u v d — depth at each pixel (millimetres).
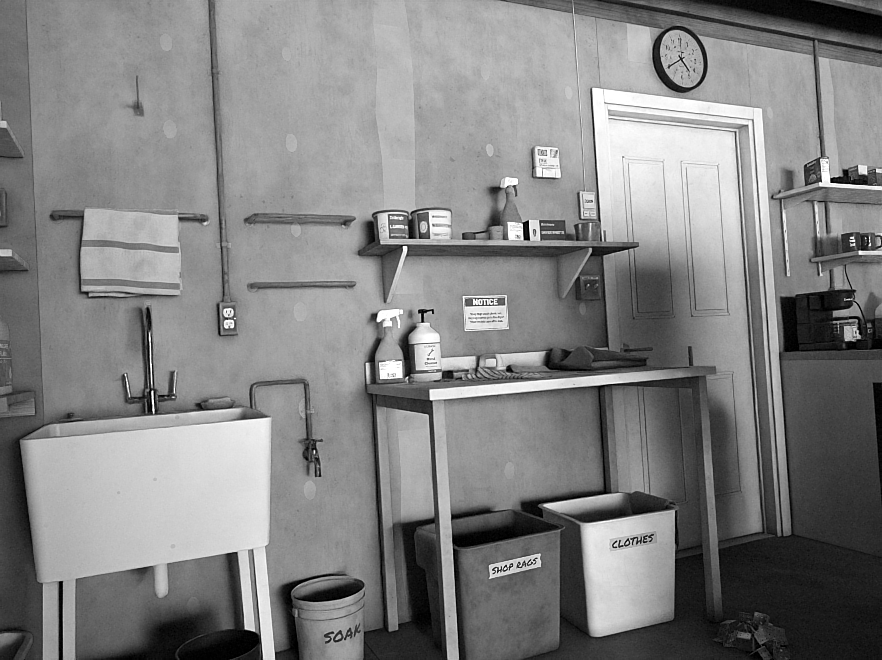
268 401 2362
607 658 2145
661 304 3174
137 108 2231
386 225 2377
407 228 2419
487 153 2757
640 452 3091
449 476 2624
